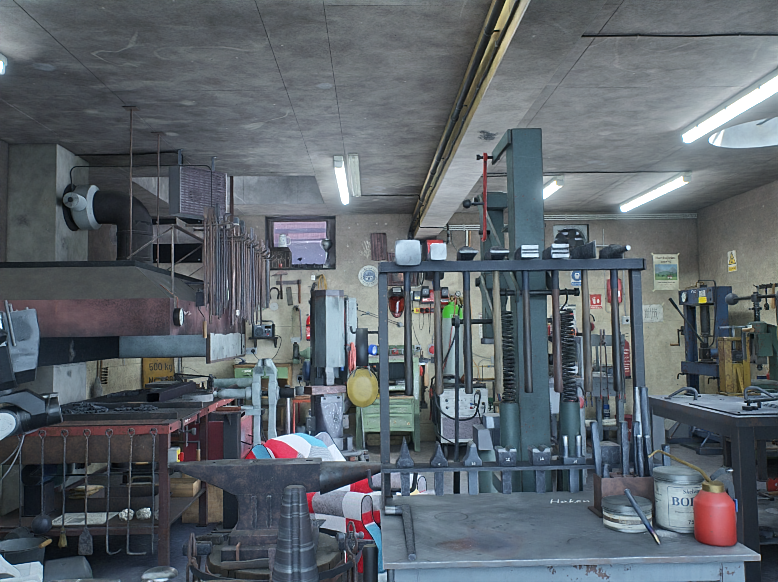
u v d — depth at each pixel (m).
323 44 3.251
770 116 4.489
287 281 7.911
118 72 3.560
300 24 3.035
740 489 3.378
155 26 3.034
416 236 7.706
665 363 7.963
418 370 7.238
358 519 3.240
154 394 4.884
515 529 1.452
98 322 3.741
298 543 1.409
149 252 5.052
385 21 3.019
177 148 5.040
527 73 2.822
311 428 5.370
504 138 2.050
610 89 3.930
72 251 5.082
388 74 3.645
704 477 1.353
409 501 1.703
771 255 6.592
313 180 7.304
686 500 1.410
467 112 3.530
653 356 7.965
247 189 7.282
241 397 4.524
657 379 7.949
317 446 3.916
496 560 1.261
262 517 2.538
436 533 1.432
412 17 2.985
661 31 3.167
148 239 5.047
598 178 6.283
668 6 2.920
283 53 3.349
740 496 3.379
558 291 1.773
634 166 5.833
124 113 4.222
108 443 3.667
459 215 8.020
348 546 2.465
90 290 3.811
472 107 3.418
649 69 3.633
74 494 4.295
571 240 8.035
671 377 7.954
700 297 7.101
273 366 4.543
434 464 1.647
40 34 3.098
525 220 1.990
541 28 2.400
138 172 5.768
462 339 7.712
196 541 2.554
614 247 1.753
